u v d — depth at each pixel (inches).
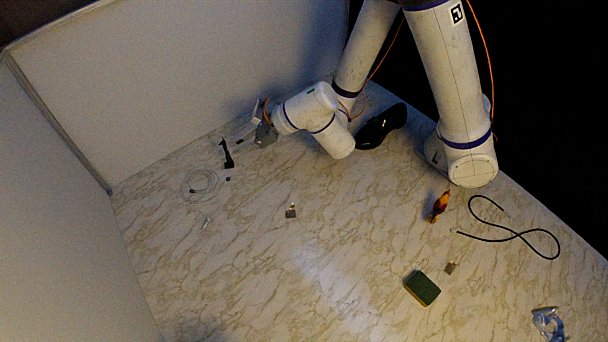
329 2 46.31
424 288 29.77
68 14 23.27
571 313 26.46
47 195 20.57
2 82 19.35
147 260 33.82
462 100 25.31
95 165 37.11
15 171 16.81
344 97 36.27
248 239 35.83
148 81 35.57
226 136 47.59
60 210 21.80
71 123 31.17
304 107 32.11
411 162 42.95
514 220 35.64
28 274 13.02
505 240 33.63
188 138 46.21
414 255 33.66
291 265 33.57
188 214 38.24
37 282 13.48
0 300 9.72
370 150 44.68
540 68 115.63
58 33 24.14
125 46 30.53
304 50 50.25
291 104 32.96
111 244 30.44
